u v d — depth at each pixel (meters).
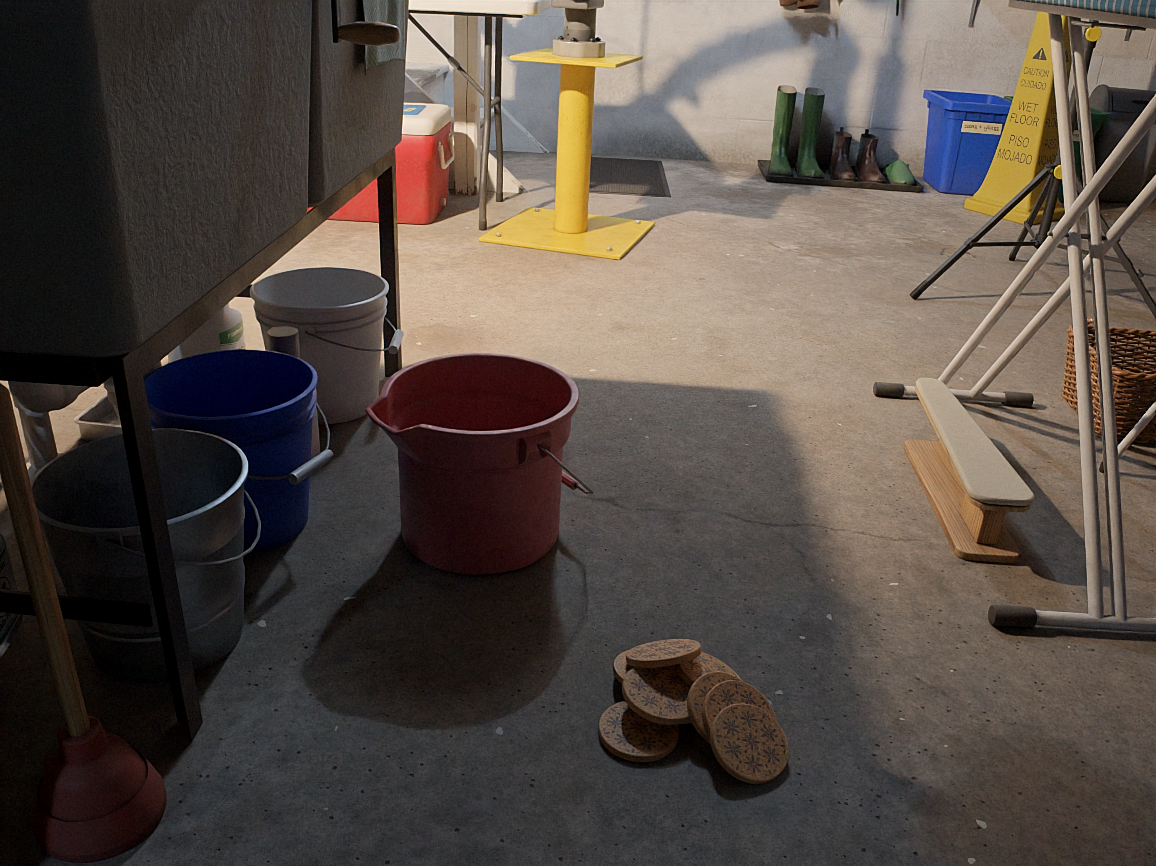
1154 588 1.533
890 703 1.269
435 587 1.457
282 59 1.212
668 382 2.193
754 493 1.757
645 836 1.059
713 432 1.974
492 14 2.966
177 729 1.167
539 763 1.150
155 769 1.071
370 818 1.063
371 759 1.142
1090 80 4.306
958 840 1.067
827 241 3.374
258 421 1.395
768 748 1.157
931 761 1.177
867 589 1.502
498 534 1.452
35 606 0.906
